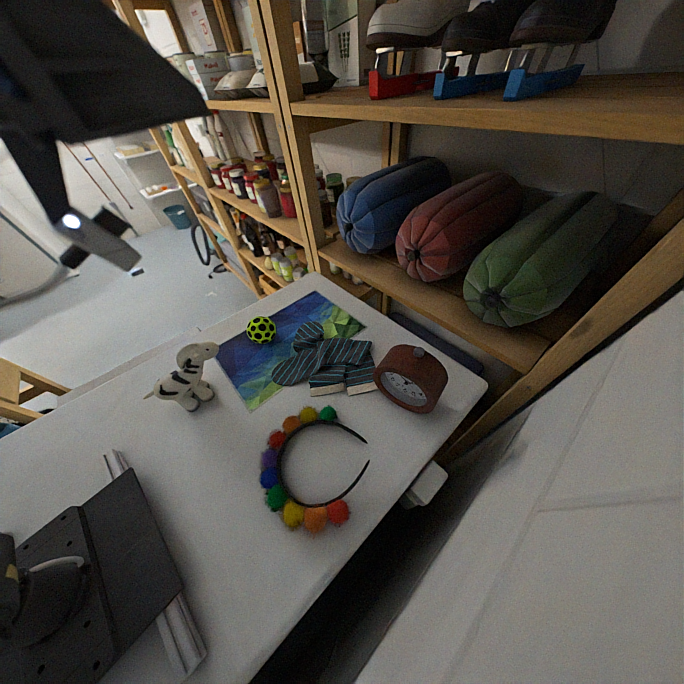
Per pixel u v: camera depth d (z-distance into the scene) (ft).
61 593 0.790
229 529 1.043
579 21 0.834
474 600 0.574
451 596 0.682
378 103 1.263
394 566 1.641
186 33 4.402
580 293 1.810
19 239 6.771
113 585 0.885
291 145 1.867
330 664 1.269
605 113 0.721
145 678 0.797
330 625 2.221
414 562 1.275
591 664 0.284
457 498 1.470
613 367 0.848
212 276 7.397
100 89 0.383
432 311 1.794
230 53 3.161
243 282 7.163
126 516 1.025
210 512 1.088
